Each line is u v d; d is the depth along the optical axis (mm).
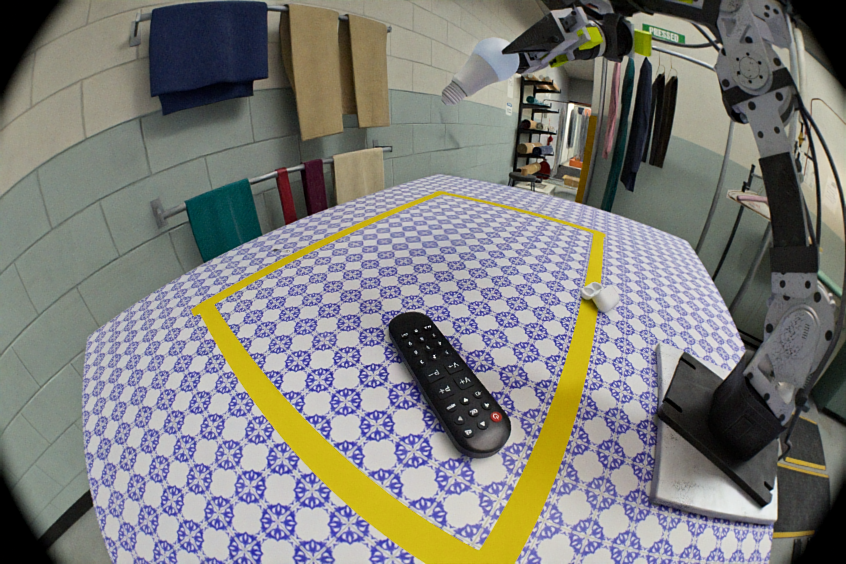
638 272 447
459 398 222
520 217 664
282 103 825
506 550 127
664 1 104
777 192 81
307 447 195
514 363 279
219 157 717
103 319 478
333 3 730
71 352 356
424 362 254
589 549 114
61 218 277
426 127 1619
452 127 1867
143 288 607
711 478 114
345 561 120
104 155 357
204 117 605
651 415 203
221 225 719
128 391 195
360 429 215
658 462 153
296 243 528
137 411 179
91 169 332
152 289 640
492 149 2619
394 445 204
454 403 216
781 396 78
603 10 212
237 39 477
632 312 345
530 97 2731
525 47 210
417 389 253
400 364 279
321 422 218
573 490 159
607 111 1266
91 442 116
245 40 497
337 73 822
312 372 265
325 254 485
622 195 1476
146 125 444
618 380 247
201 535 105
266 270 438
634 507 132
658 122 878
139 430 161
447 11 1269
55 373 281
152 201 559
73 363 361
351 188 1167
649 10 147
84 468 311
